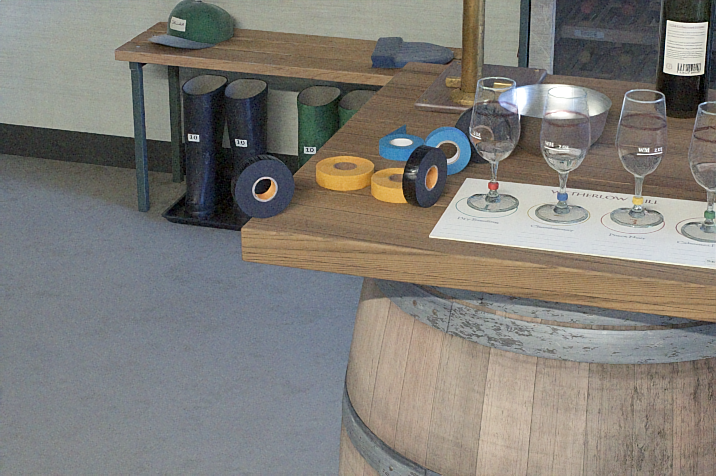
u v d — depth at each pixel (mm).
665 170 2210
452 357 2092
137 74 4585
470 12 2384
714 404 2044
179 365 3880
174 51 4544
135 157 5043
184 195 4792
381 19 4641
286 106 4828
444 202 2106
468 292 2065
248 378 3821
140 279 4321
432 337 2112
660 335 2011
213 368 3866
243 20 4769
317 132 4462
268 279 4321
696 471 2056
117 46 4923
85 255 4463
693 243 1980
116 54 4562
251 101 4497
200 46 4563
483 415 2076
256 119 4531
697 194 2131
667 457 2044
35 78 5048
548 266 1927
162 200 4825
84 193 4876
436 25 4599
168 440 3563
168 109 4949
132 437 3574
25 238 4570
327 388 3776
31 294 4238
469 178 2177
